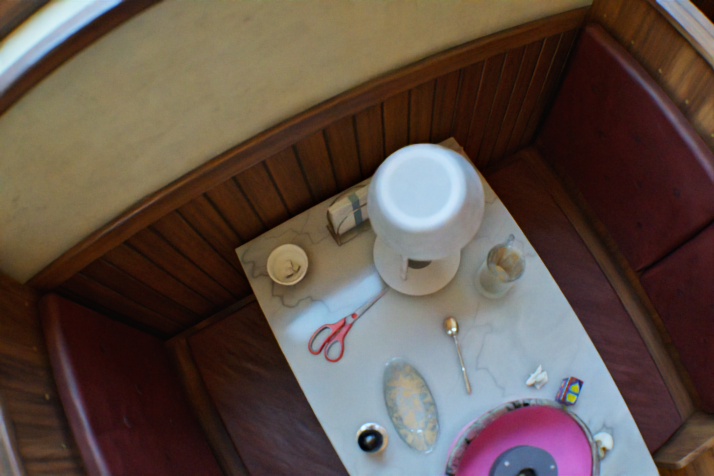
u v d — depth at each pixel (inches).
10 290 23.29
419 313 36.43
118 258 31.83
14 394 18.90
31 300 25.68
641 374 42.55
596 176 42.44
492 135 48.54
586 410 32.29
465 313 36.16
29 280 26.52
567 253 48.46
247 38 21.72
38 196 21.55
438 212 24.53
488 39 31.20
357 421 33.64
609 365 43.42
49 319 25.30
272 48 23.34
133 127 22.45
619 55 30.57
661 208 34.41
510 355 34.63
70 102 18.10
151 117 22.69
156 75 20.38
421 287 36.55
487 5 28.29
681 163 29.32
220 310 51.90
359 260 38.37
